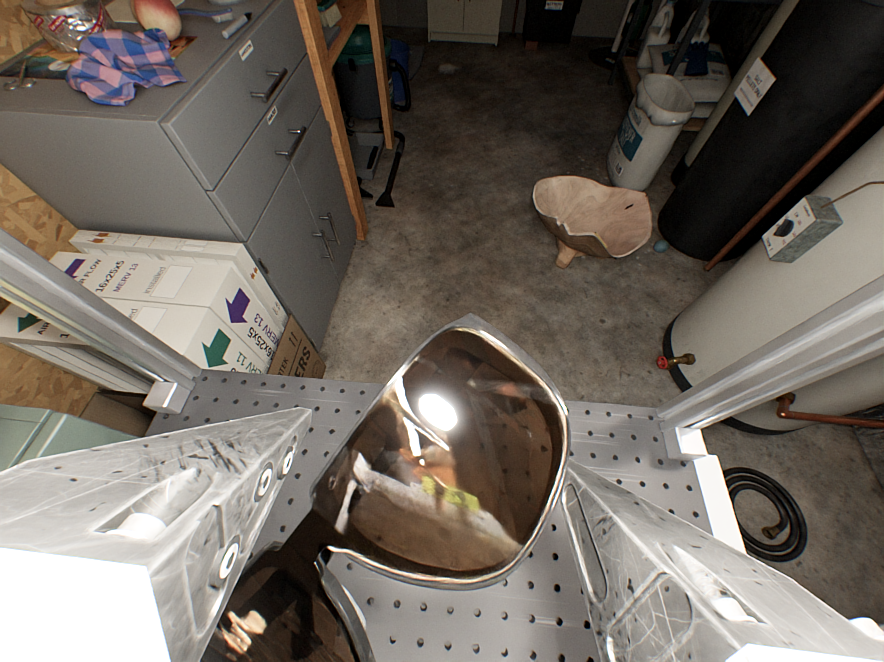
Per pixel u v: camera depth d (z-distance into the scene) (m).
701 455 0.361
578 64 2.594
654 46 1.990
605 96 2.360
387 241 1.653
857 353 0.226
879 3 0.868
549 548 0.340
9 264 0.245
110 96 0.598
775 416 1.076
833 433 1.208
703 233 1.506
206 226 0.764
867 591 0.981
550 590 0.323
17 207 0.706
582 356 1.351
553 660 0.299
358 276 1.543
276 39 0.837
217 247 0.771
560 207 1.568
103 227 0.802
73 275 0.727
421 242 1.652
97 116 0.572
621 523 0.077
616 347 1.373
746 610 0.059
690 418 0.353
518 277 1.549
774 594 0.063
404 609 0.315
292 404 0.412
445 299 1.484
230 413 0.405
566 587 0.325
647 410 0.412
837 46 0.960
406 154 2.005
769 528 1.034
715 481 0.376
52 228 0.768
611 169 1.850
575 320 1.436
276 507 0.356
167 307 0.689
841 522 1.069
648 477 0.374
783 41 1.075
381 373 1.307
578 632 0.308
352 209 1.497
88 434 0.410
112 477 0.055
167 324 0.669
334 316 1.434
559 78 2.482
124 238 0.783
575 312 1.456
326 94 1.106
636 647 0.067
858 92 0.992
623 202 1.484
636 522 0.079
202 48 0.702
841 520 1.071
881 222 0.685
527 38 2.634
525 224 1.721
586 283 1.535
